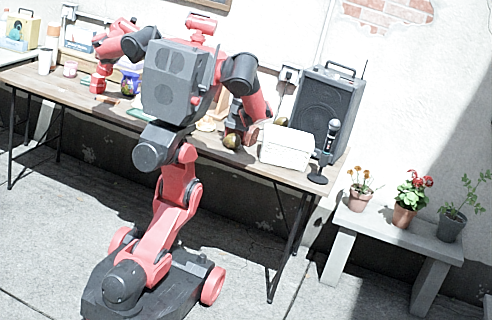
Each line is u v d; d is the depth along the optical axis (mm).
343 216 2829
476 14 2570
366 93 2919
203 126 2671
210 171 3399
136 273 2183
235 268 2964
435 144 2876
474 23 2590
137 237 2648
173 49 1880
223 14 3040
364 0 2755
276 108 3122
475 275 3030
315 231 3294
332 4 2796
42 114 3709
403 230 2829
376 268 3238
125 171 3616
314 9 2862
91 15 3298
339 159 2759
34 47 3332
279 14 2935
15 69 2926
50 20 3437
